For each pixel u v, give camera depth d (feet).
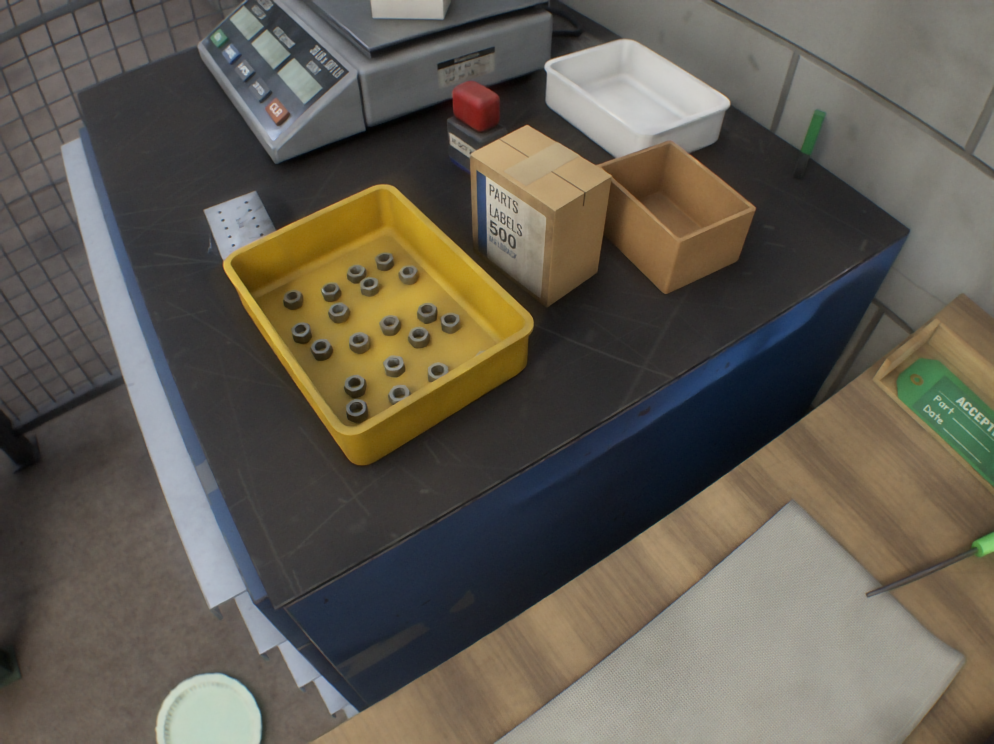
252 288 1.794
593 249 1.777
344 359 1.670
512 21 2.279
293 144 2.110
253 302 1.585
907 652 1.271
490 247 1.843
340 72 2.098
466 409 1.596
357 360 1.669
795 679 1.256
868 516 1.486
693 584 1.397
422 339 1.675
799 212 2.056
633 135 2.064
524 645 1.321
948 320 1.868
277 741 3.717
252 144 2.276
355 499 1.450
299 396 1.617
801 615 1.338
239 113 2.407
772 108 2.318
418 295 1.804
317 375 1.640
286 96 2.163
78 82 8.651
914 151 1.910
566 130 2.312
